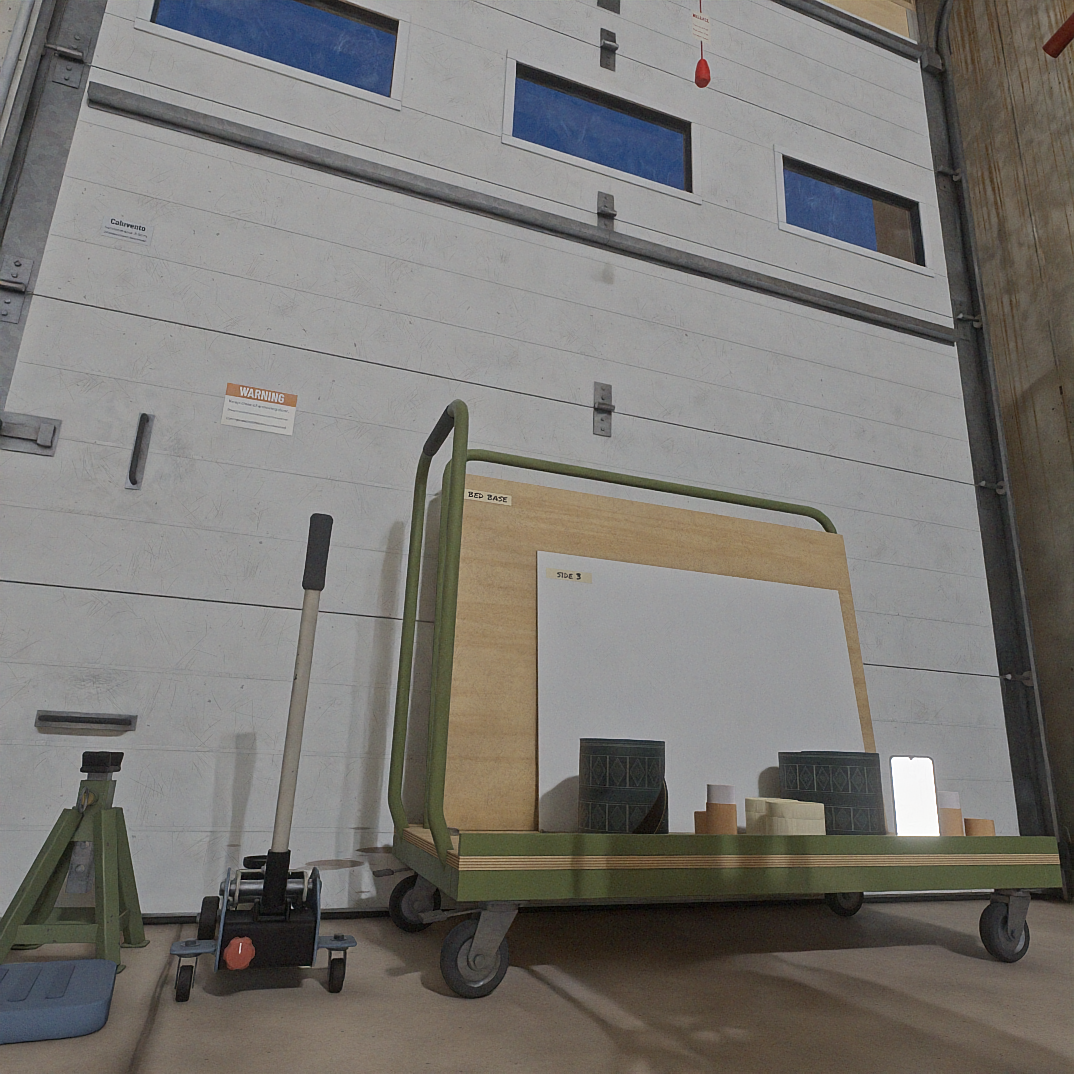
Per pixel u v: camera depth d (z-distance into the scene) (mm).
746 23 2634
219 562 1601
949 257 2698
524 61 2232
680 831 1563
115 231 1697
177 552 1578
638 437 2048
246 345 1738
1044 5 2696
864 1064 876
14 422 1529
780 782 1594
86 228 1678
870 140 2710
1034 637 2425
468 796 1460
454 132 2089
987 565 2382
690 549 1842
